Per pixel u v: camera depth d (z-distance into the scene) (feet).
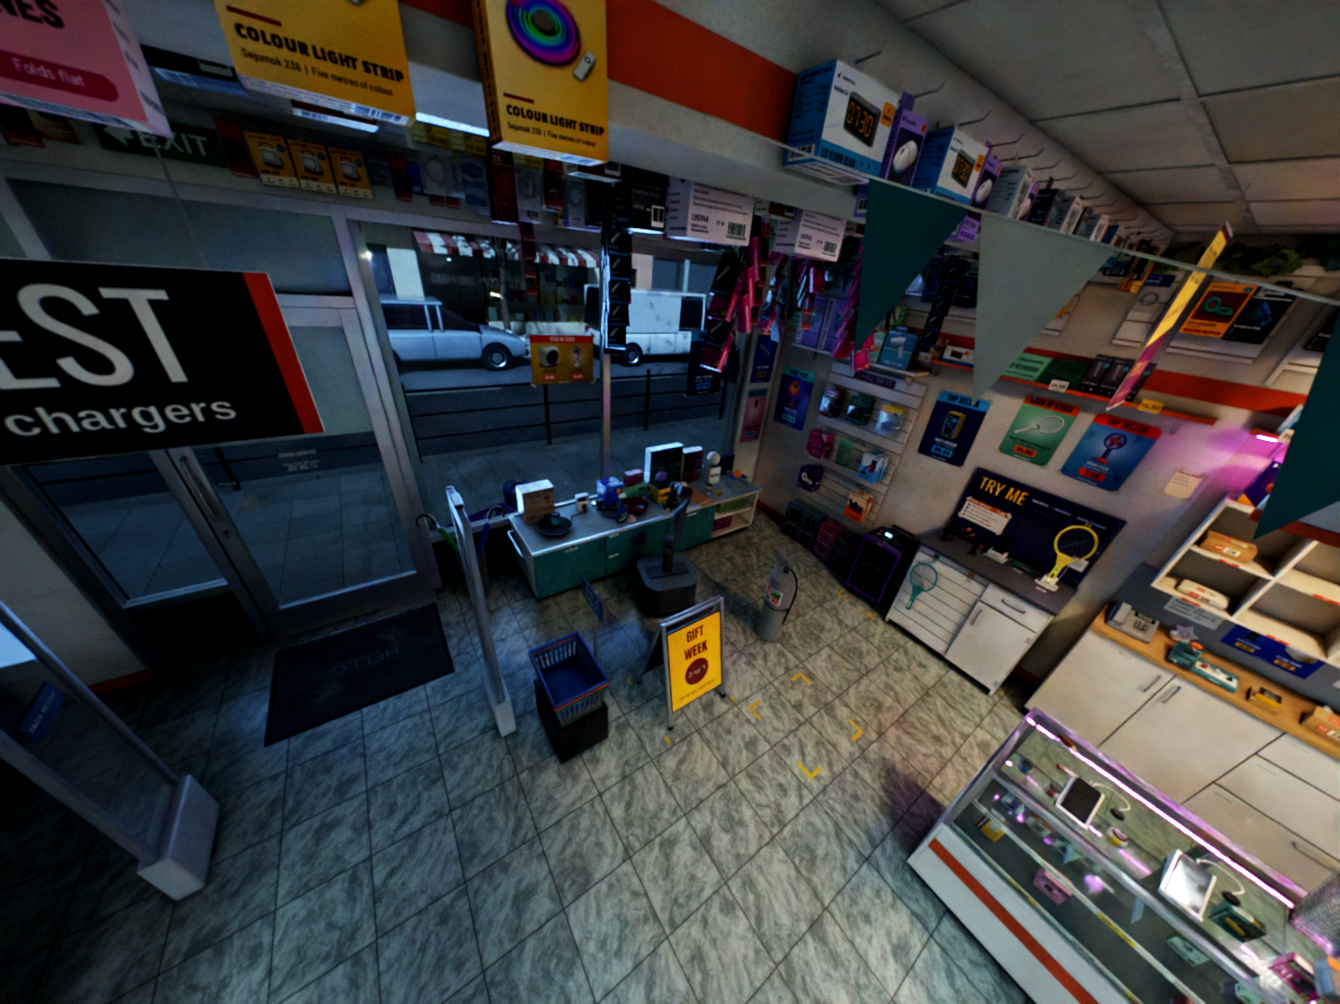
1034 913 5.225
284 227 7.178
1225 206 5.097
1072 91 2.791
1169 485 7.743
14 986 4.983
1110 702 8.162
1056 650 9.785
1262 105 2.710
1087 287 8.020
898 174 2.485
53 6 0.833
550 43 1.344
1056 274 1.288
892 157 2.396
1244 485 7.055
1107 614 8.405
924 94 2.299
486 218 8.032
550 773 7.576
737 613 11.578
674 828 7.019
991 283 1.400
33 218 5.550
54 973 5.094
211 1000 5.031
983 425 9.939
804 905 6.316
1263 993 3.724
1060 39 2.263
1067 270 1.269
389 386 8.550
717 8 1.741
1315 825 6.460
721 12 1.756
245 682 8.515
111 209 6.138
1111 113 3.006
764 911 6.213
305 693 8.414
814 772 8.035
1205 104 2.776
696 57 1.775
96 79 0.893
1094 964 4.820
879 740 8.730
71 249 6.118
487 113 1.438
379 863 6.270
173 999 5.011
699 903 6.221
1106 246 1.198
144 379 1.545
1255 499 6.602
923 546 10.407
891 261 1.555
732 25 1.801
